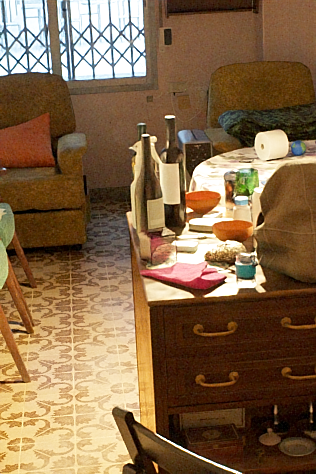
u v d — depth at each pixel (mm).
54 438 3723
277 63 6251
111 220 6471
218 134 5884
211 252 2682
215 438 2658
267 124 5790
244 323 2489
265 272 2588
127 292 5178
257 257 2569
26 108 6226
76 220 5745
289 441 2735
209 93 6267
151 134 6905
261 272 2589
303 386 2553
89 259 5727
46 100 6234
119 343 4547
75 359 4400
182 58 6775
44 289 5282
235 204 2876
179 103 6831
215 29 6740
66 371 4285
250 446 2746
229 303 2468
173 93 6838
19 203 5660
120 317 4850
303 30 6558
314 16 6538
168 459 2150
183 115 6888
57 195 5666
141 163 2948
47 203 5670
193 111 6886
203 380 2517
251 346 2506
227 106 6191
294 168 2590
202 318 2479
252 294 2448
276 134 4515
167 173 2954
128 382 4152
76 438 3715
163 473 2586
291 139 5800
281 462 2657
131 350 4465
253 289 2472
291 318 2497
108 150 6908
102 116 6837
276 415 2818
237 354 2509
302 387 2553
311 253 2475
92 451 3617
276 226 2533
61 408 3955
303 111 6006
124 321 4798
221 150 5632
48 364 4363
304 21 6542
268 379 2539
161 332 2472
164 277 2554
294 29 6550
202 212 3123
